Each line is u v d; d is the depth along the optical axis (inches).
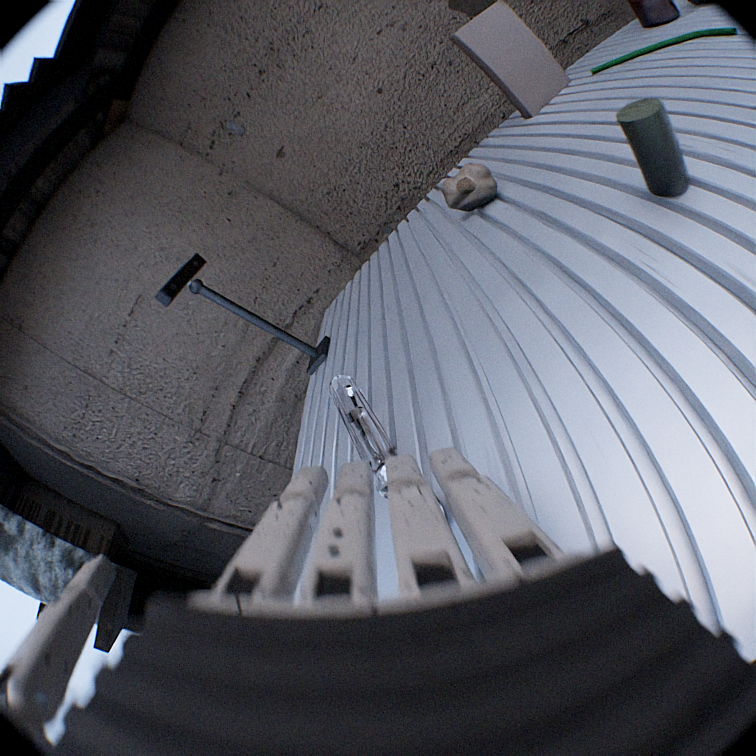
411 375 11.16
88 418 24.69
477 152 16.74
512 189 10.73
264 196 34.49
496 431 6.84
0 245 13.19
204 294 16.83
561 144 8.97
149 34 12.13
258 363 36.20
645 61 5.32
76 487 30.57
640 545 3.02
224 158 29.75
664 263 4.26
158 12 9.93
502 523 2.35
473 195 11.49
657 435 3.55
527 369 7.16
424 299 12.60
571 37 15.99
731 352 2.80
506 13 7.57
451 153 31.20
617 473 3.91
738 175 2.50
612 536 3.48
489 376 7.57
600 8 10.87
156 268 28.36
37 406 20.31
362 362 14.85
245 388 35.67
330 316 25.53
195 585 102.67
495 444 6.45
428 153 31.24
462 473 3.87
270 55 20.00
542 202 8.66
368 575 1.99
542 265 7.55
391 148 30.92
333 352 19.69
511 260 8.85
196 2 11.39
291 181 33.44
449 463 4.16
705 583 2.03
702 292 3.39
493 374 7.48
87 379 24.36
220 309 33.12
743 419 2.30
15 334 17.84
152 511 32.52
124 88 16.64
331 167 32.46
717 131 2.80
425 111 27.10
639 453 4.02
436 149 30.79
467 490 3.16
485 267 9.91
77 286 22.60
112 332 26.06
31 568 23.92
